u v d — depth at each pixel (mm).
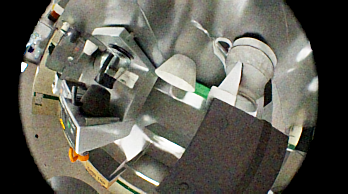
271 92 62
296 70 50
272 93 61
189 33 181
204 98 664
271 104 59
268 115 59
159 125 726
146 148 709
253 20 65
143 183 703
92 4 126
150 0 116
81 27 318
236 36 116
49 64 554
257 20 59
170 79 392
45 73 675
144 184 700
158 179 478
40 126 501
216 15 101
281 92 125
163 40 259
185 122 743
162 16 157
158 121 777
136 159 567
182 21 153
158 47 318
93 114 324
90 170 531
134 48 335
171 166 701
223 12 88
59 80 493
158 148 744
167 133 626
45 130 590
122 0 122
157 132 555
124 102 517
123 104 517
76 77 706
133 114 593
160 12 146
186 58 286
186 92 734
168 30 202
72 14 163
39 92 594
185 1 100
